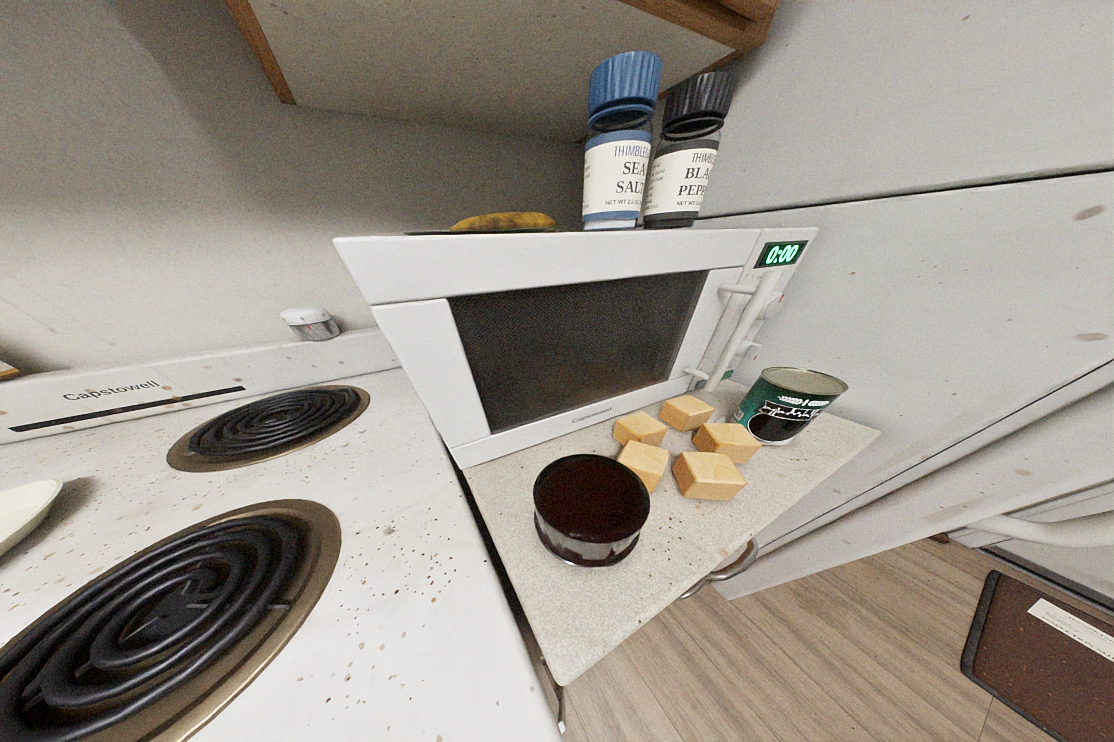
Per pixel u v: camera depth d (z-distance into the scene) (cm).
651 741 55.9
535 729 12.3
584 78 29.7
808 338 33.2
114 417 38.0
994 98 18.8
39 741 11.9
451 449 23.1
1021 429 23.9
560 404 27.2
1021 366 22.1
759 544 53.1
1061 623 68.9
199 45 27.4
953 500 28.5
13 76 24.5
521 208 50.5
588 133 43.9
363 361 49.0
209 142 31.2
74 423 36.5
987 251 21.3
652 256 19.5
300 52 24.1
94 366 35.9
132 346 38.5
